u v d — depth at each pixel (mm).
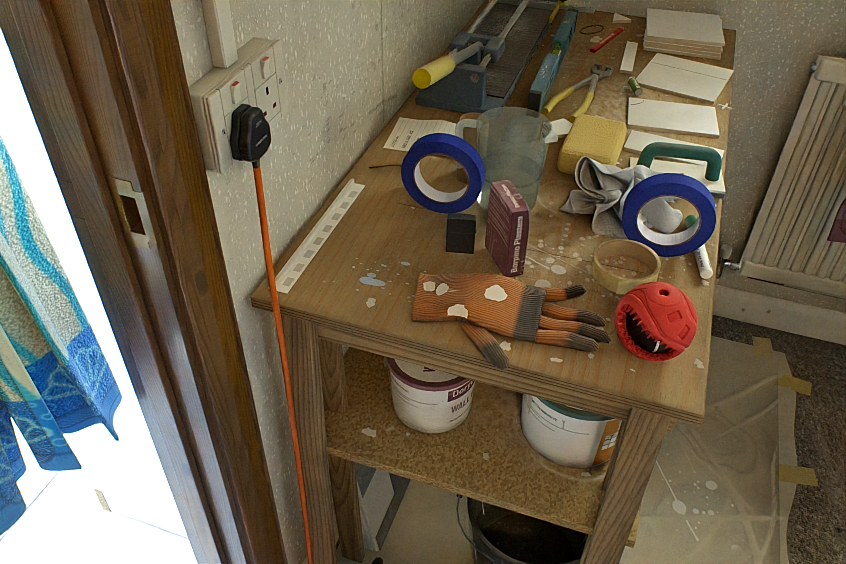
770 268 1887
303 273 965
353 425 1156
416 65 1373
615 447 1001
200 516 1068
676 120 1274
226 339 883
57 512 1592
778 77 1651
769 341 2011
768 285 1989
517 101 1339
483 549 1348
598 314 887
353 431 1147
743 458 1723
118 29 603
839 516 1615
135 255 758
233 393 934
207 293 819
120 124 649
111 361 1202
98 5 589
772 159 1771
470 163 1003
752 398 1860
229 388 923
